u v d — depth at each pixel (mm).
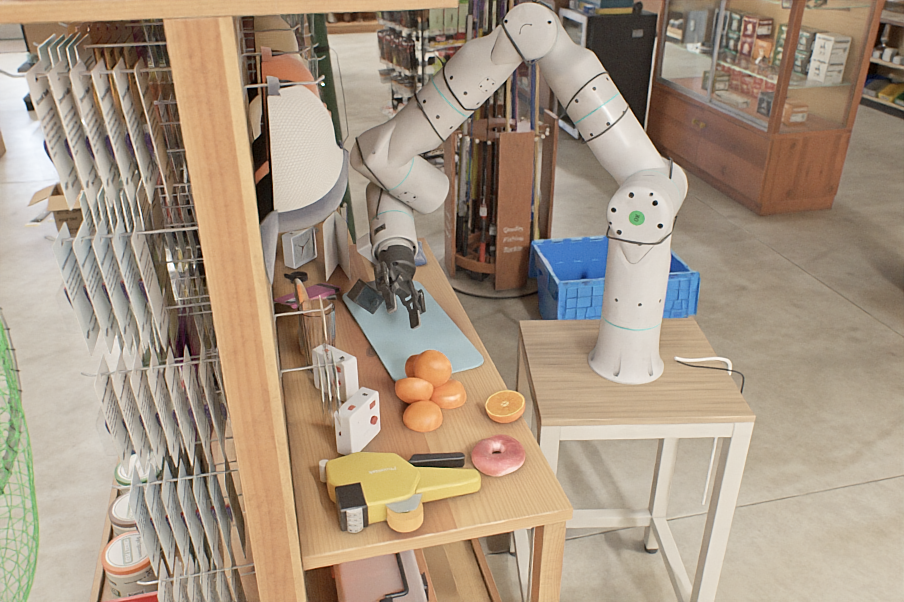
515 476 1270
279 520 1063
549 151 3493
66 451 2574
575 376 1637
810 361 3040
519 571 1944
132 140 906
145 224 1141
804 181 4315
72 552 2186
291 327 1698
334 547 1136
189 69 772
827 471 2475
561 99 1517
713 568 1708
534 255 3287
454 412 1424
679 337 1776
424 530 1165
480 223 3817
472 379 1518
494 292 3519
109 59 1177
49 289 3600
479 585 1926
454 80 1474
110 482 2440
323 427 1386
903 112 6088
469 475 1220
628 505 2341
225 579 1343
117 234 989
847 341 3172
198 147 809
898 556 2164
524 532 2059
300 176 937
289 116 922
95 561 2156
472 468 1288
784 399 2818
